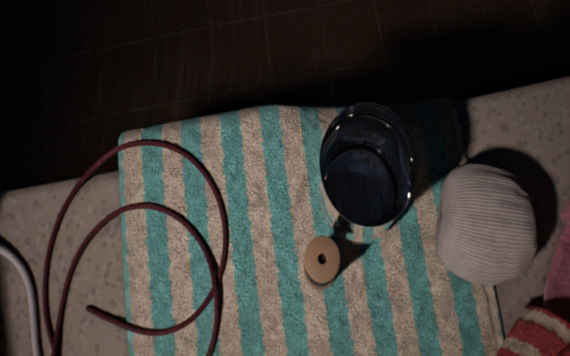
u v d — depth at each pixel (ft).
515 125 1.695
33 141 4.673
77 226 1.584
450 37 5.020
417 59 4.948
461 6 5.119
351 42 4.992
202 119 1.701
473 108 1.711
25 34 4.989
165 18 5.048
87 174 1.618
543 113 1.708
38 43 4.961
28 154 4.636
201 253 1.555
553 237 1.587
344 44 4.985
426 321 1.504
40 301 1.514
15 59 4.911
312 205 1.602
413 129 1.674
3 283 1.526
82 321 1.501
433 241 1.573
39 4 5.085
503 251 1.396
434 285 1.534
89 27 5.015
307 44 4.982
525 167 1.654
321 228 1.581
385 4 5.114
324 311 1.511
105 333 1.493
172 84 4.852
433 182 1.626
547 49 4.994
